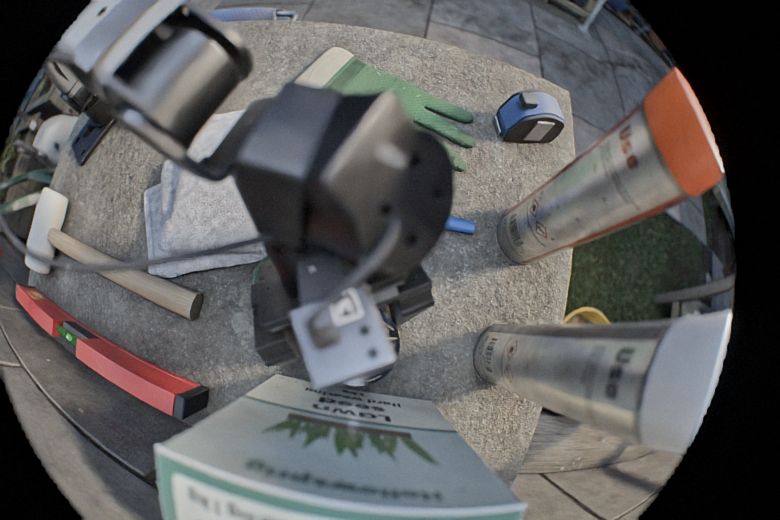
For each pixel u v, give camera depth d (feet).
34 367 0.714
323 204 0.403
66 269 0.367
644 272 3.604
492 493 0.401
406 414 0.868
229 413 0.606
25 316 1.063
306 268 0.651
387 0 4.304
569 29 4.349
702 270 3.656
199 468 0.354
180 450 0.380
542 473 1.257
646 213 0.487
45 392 0.644
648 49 4.616
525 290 1.140
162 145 0.420
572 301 3.609
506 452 1.052
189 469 0.353
